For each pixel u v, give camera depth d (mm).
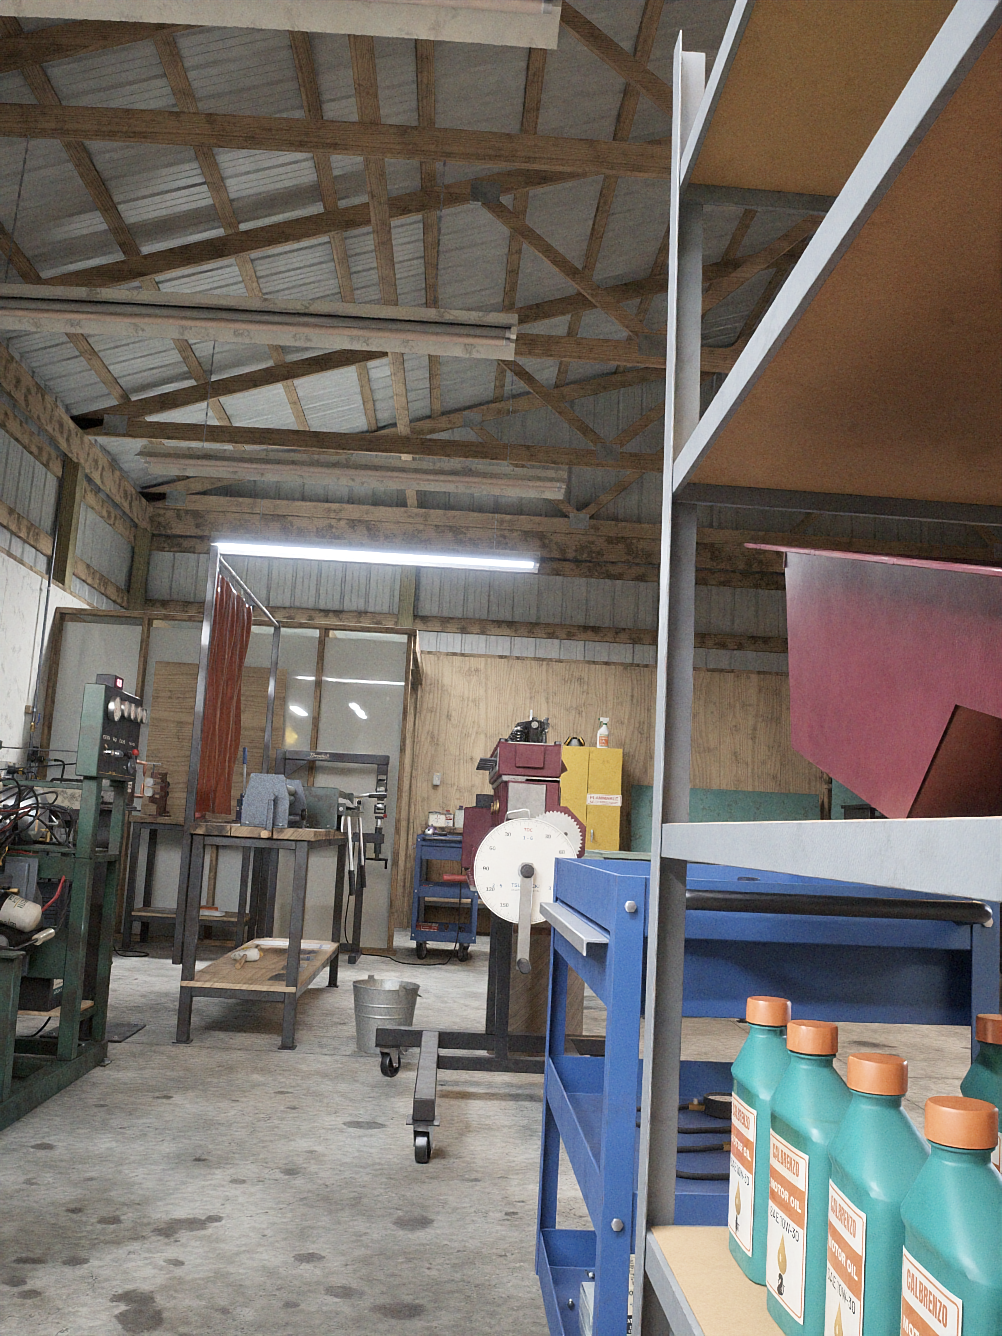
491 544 10168
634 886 1262
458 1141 3138
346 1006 5353
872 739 803
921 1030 5456
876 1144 726
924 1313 598
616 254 8193
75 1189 2523
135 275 6387
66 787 3954
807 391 929
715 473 1153
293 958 4324
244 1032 4547
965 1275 561
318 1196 2598
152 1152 2850
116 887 3922
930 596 690
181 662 7766
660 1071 1104
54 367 7540
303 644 7926
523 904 2871
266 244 6454
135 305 4329
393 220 6546
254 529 10085
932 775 710
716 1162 1562
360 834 5990
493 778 3376
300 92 5483
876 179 596
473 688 9961
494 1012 3897
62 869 3606
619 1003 1241
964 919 1192
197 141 4490
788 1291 832
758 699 10069
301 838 4374
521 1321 1979
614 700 10005
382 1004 4290
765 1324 854
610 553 10208
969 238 677
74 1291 1976
